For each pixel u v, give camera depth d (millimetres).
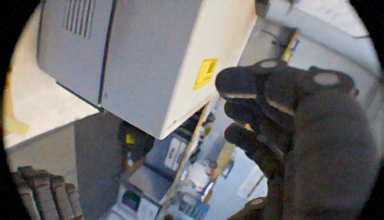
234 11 212
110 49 170
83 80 199
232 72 62
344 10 624
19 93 224
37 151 1056
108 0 153
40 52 216
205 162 2344
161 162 2694
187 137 1809
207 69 223
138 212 2651
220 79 64
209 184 2497
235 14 224
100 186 2107
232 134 105
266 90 52
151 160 2759
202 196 2623
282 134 80
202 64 192
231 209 2508
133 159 2174
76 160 1493
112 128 1820
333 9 687
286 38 1589
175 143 1738
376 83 1382
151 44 153
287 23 1383
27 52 209
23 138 258
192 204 2553
